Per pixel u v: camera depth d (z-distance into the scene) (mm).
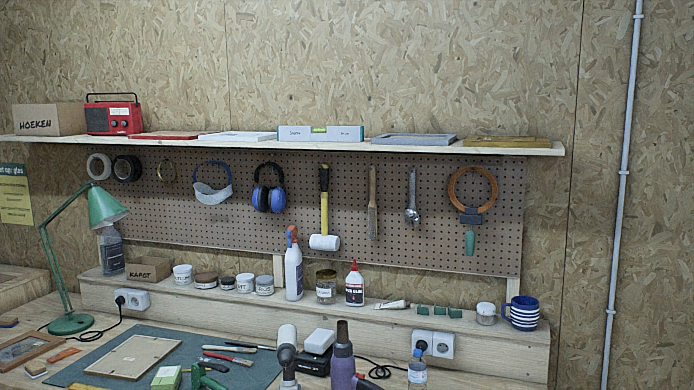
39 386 1683
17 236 2526
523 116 1649
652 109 1526
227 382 1680
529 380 1665
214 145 1796
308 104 1886
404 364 1781
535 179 1674
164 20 2019
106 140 1950
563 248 1686
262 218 2015
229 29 1933
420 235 1814
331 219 1917
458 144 1574
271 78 1915
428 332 1733
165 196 2151
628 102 1529
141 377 1714
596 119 1581
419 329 1755
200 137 1825
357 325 1835
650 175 1561
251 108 1966
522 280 1750
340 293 1992
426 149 1551
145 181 2170
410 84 1749
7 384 1701
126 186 2209
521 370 1667
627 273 1636
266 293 1975
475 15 1639
